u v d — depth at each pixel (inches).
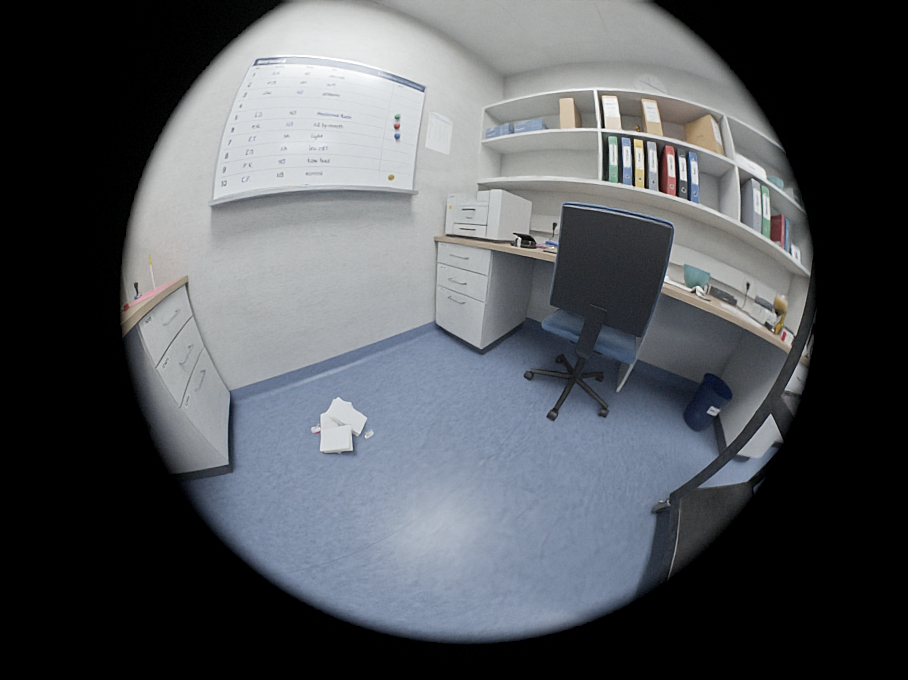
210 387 10.43
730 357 18.84
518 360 50.65
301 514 7.99
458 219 46.83
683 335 30.85
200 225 9.36
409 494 17.39
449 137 42.85
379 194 36.20
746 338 13.19
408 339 54.44
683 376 31.66
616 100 21.81
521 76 41.53
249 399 20.77
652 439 21.37
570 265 25.80
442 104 36.61
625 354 23.84
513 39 23.43
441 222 51.40
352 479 17.20
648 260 17.54
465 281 47.19
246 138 10.41
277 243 23.56
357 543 7.79
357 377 38.41
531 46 25.23
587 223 22.19
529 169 54.39
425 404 34.78
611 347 25.70
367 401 32.78
